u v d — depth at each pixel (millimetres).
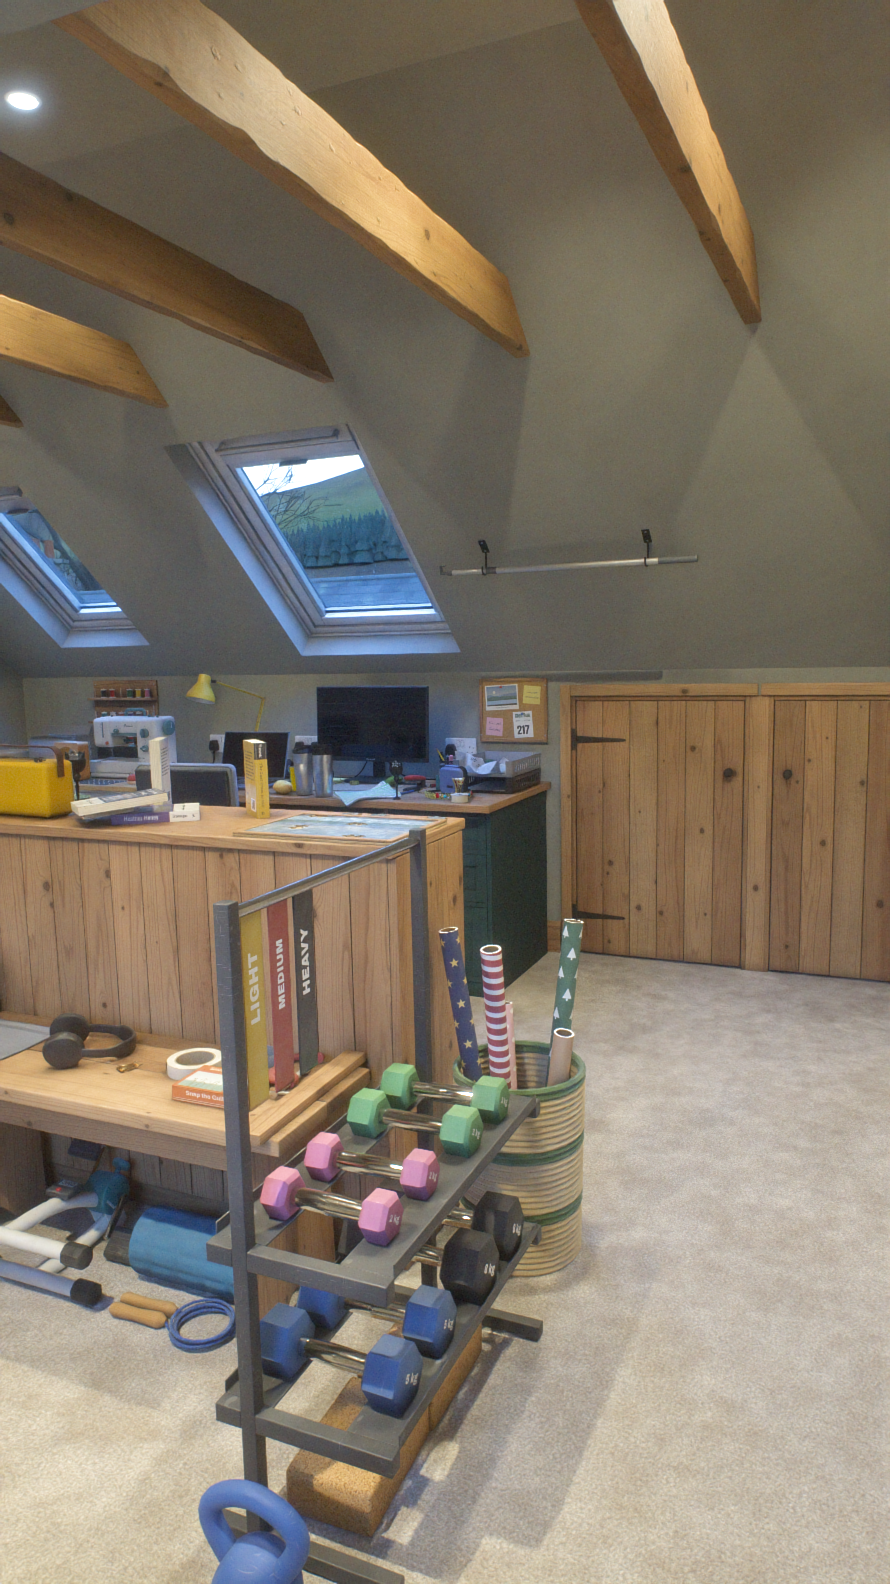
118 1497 1631
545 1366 1907
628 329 2937
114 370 3366
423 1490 1631
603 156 2557
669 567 3681
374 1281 1381
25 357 3030
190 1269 2102
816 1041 3431
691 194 2020
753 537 3469
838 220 2549
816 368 2896
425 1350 1603
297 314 3134
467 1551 1519
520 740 4438
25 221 2178
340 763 4824
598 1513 1581
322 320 3163
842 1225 2346
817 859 4025
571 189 2645
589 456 3351
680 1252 2256
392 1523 1571
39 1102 2040
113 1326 2049
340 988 2181
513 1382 1867
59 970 2497
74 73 2494
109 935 2418
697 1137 2781
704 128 2015
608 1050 3394
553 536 3693
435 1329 1582
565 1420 1773
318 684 4814
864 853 3955
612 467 3366
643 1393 1832
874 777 3902
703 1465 1669
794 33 2245
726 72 2339
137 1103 1981
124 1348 1983
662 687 4162
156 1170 2459
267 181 2828
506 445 3397
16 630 5139
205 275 2728
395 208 2272
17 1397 1857
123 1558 1520
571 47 2373
